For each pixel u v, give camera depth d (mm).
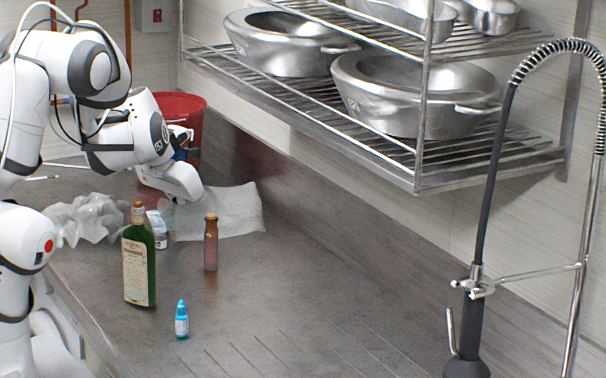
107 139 2198
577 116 1629
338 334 1994
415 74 1868
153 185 2437
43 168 2785
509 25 1595
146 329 1987
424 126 1486
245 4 2542
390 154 1711
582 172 1639
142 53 2902
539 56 1364
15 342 1839
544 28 1661
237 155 2690
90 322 2015
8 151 1749
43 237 1736
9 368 1839
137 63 2904
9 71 1758
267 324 2022
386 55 1829
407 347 1956
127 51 2731
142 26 2827
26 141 1764
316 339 1973
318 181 2344
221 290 2151
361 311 2085
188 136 2379
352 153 1670
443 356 1930
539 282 1769
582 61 1598
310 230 2414
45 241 1740
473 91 1615
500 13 1575
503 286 1852
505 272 1844
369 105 1651
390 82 1873
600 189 1518
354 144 1648
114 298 2102
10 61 1779
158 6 2831
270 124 2532
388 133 1668
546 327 1751
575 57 1604
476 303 1454
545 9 1652
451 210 1952
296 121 1814
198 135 2664
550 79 1668
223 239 2391
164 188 2408
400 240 2093
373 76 1868
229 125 2702
